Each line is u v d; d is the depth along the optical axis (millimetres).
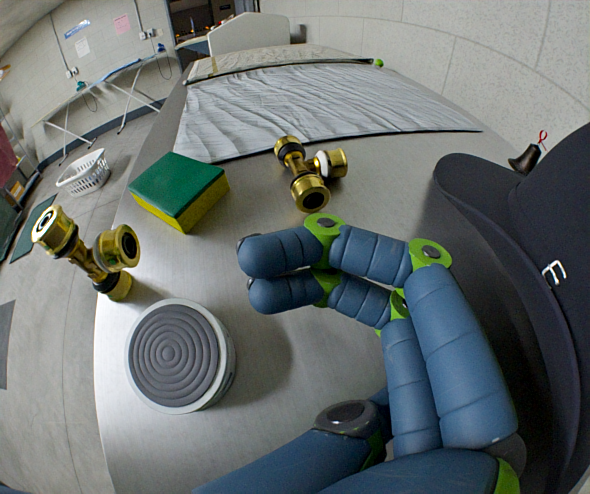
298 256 69
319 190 152
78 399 658
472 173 171
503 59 201
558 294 66
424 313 50
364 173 197
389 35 448
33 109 1581
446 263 59
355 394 98
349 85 354
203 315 109
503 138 288
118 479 57
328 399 97
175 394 84
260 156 218
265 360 111
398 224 161
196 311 109
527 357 89
